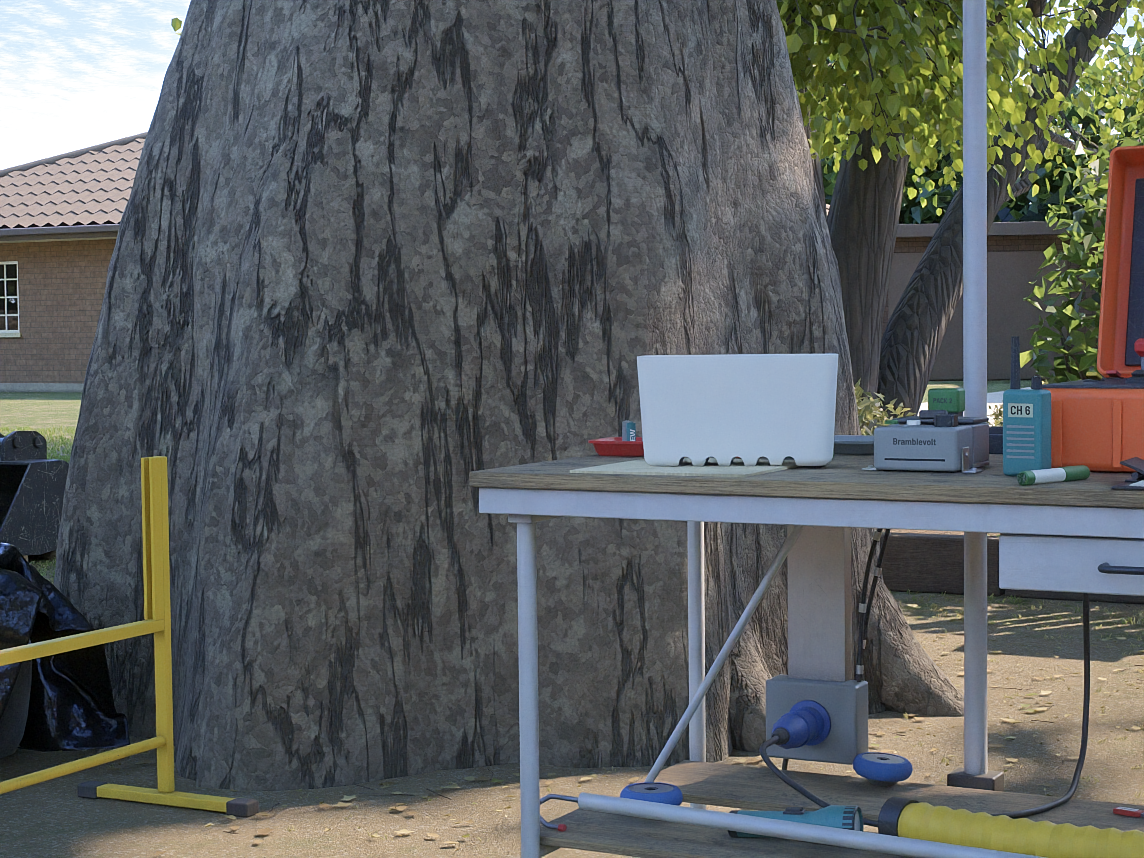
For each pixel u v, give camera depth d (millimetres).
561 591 4724
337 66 4783
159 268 5183
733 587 4943
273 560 4561
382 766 4578
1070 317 8105
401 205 4717
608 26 4830
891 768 3242
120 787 4406
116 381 5213
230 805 4250
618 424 4730
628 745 4679
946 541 7514
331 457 4581
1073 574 2551
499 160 4793
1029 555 2576
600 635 4709
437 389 4699
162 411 5107
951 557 7508
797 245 5218
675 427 2915
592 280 4748
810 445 2892
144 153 5290
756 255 5141
